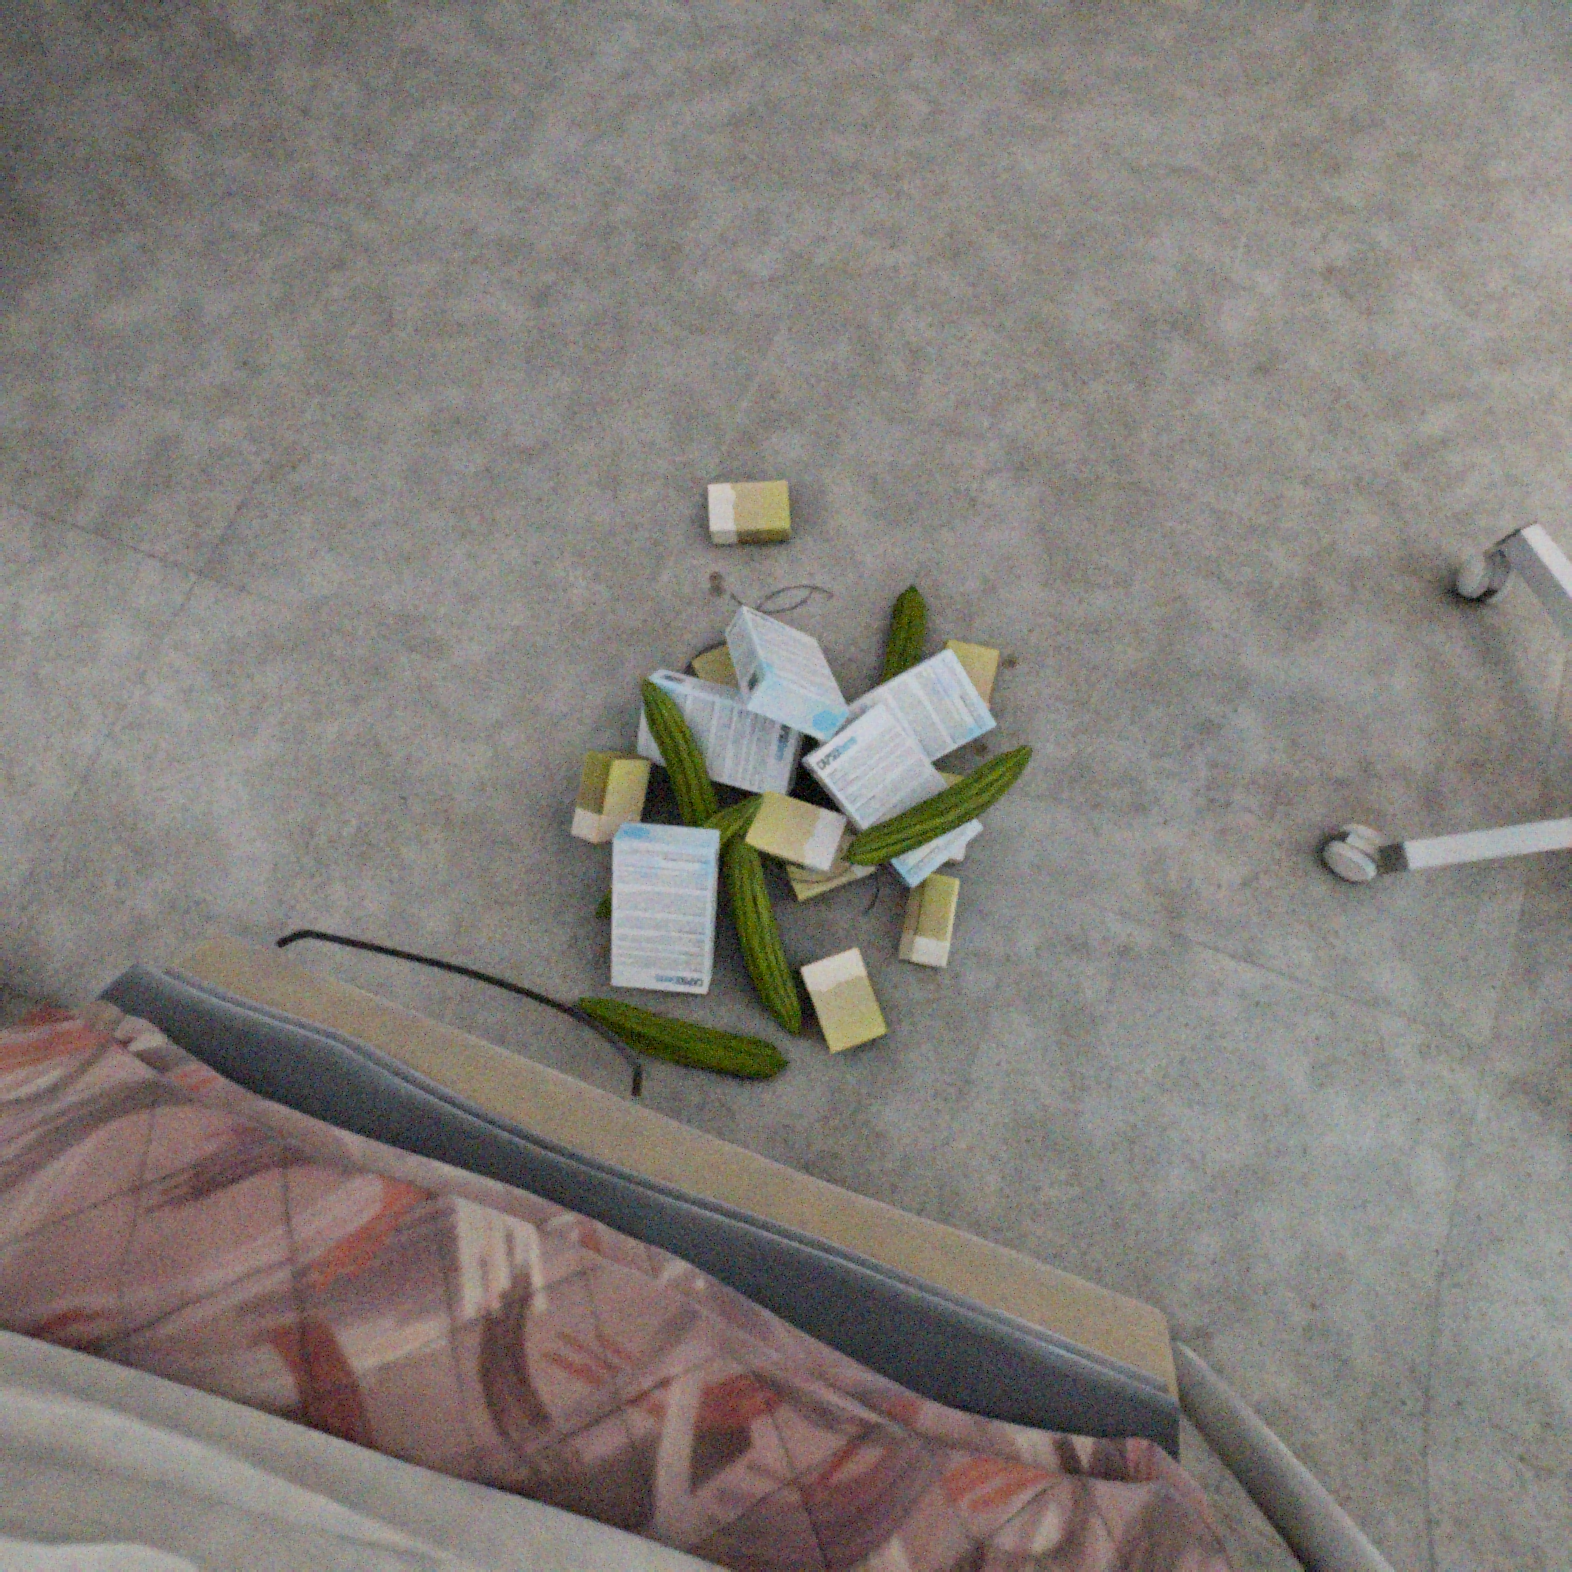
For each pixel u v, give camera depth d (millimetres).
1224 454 1025
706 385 1046
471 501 1010
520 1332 437
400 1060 613
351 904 901
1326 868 911
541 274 1084
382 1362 416
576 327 1065
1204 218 1108
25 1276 421
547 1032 871
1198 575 989
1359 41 1181
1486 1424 791
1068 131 1142
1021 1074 862
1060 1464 454
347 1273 438
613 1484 400
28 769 934
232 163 1131
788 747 864
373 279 1084
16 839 915
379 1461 390
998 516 1006
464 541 998
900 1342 511
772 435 1031
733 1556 395
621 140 1136
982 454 1025
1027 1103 856
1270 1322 807
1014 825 921
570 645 968
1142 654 966
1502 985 881
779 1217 590
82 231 1103
